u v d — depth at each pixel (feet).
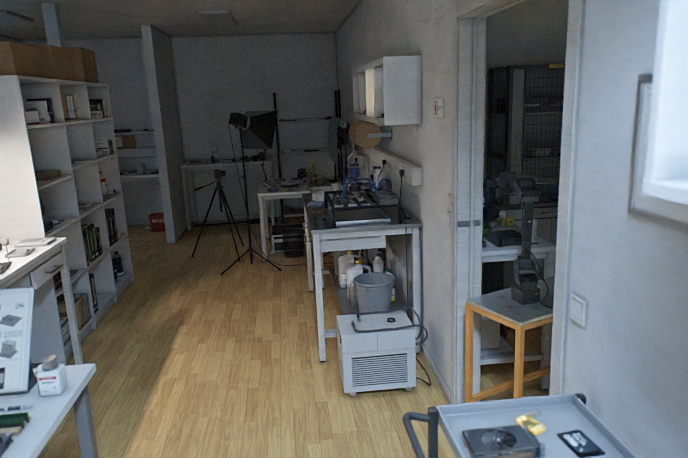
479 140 8.900
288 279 17.665
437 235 10.447
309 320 14.321
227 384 11.261
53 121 12.696
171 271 19.054
